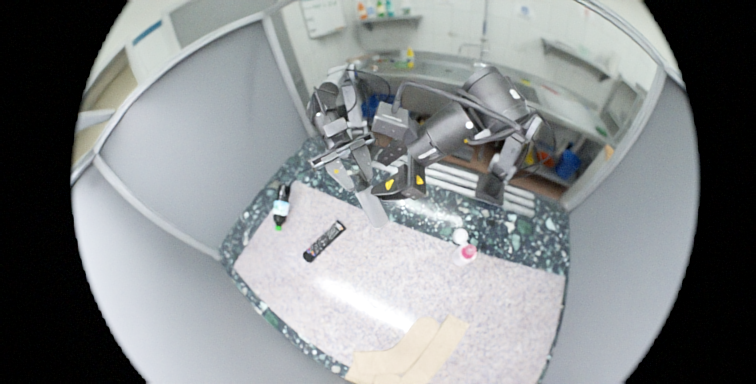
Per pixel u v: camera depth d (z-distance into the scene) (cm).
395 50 189.5
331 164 35.5
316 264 59.2
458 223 63.9
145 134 24.3
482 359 33.0
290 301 50.5
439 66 171.2
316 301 50.7
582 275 34.1
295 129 95.6
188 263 35.7
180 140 39.6
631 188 21.1
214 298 33.2
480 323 41.0
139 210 23.9
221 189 62.8
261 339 32.2
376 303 49.7
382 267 57.1
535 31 97.2
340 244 63.6
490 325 39.8
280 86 75.9
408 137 23.2
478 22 122.8
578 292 32.0
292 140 96.2
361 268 57.5
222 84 48.8
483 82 16.2
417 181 22.5
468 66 162.9
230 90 53.3
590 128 90.1
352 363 37.1
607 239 28.0
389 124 20.9
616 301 13.7
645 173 15.0
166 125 32.2
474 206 67.3
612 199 30.0
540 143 172.4
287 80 75.5
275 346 33.3
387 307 48.6
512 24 105.9
